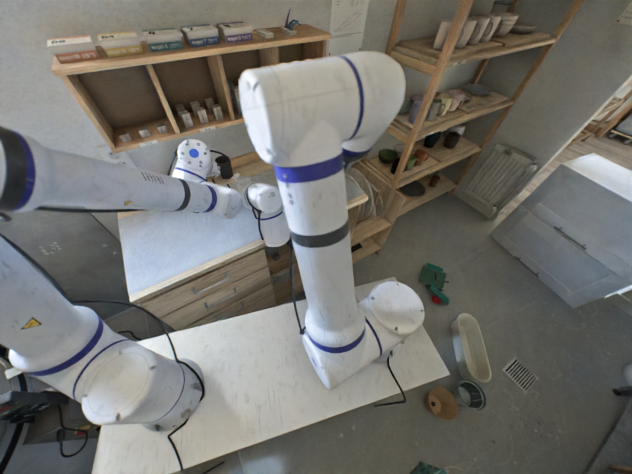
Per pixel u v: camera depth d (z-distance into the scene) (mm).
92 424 833
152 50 707
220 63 807
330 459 1186
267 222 826
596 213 1459
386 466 1174
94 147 916
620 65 1324
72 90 669
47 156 318
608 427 1286
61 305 509
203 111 907
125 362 563
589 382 1419
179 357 825
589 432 1271
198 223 1021
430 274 1800
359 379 794
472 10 1412
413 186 2290
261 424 715
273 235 850
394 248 2021
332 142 336
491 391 1381
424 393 1369
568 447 1231
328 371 574
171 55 702
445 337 1567
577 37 1411
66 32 694
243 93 322
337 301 491
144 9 742
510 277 1863
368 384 785
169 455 668
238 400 751
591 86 1439
